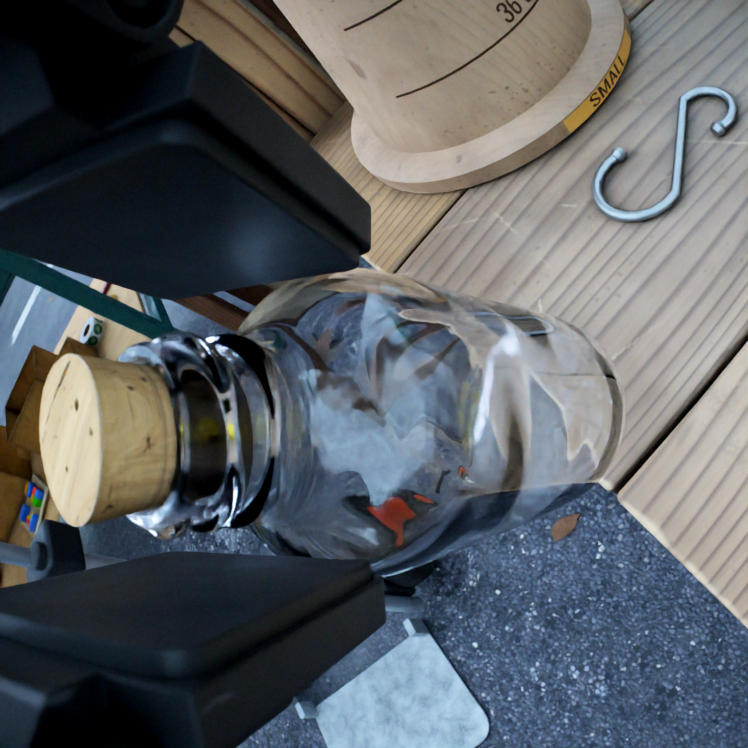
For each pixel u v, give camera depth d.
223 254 0.061
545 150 0.246
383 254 0.278
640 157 0.226
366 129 0.292
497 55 0.219
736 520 0.174
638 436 0.197
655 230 0.214
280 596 0.051
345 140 0.324
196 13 0.251
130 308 1.334
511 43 0.217
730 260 0.197
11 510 1.645
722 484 0.179
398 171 0.270
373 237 0.285
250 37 0.280
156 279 0.066
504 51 0.218
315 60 0.757
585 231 0.228
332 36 0.208
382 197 0.291
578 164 0.239
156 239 0.053
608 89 0.238
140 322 1.351
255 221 0.053
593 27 0.239
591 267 0.223
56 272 1.145
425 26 0.202
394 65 0.217
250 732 0.051
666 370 0.198
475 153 0.249
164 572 0.060
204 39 0.264
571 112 0.235
